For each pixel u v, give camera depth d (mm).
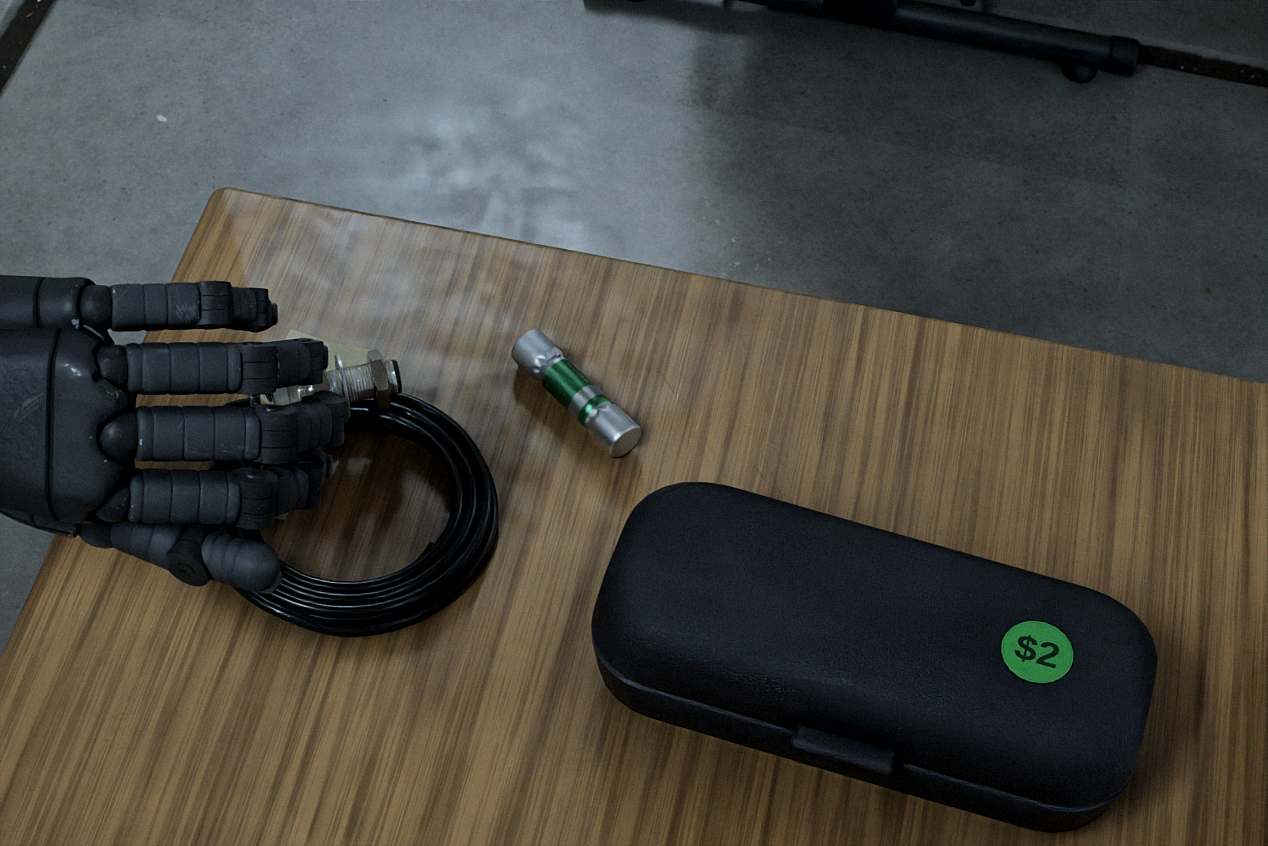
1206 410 742
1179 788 648
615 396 736
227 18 2108
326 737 649
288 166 1984
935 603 628
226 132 2009
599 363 745
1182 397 745
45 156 1982
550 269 771
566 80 2068
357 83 2056
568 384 723
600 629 636
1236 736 660
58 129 2005
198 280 762
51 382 570
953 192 1995
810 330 758
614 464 718
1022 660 616
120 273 1895
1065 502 715
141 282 1889
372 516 701
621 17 2128
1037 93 2085
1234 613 689
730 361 748
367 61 2076
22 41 2090
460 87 2057
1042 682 612
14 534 1717
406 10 2124
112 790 635
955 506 712
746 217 1965
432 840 629
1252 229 1983
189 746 645
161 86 2045
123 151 1989
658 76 2077
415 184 1975
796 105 2059
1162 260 1953
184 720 651
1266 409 743
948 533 706
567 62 2084
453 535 689
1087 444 731
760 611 624
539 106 2045
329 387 703
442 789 640
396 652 669
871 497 714
